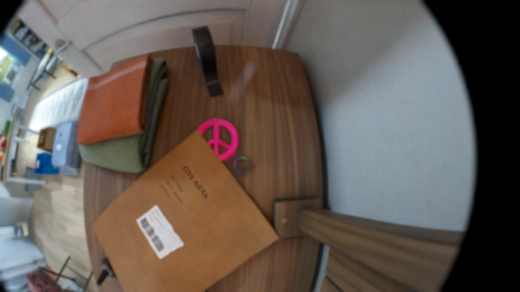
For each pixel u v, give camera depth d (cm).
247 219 20.9
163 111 24.5
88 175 22.7
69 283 78.2
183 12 30.7
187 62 26.3
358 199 15.2
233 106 24.4
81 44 28.2
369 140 13.6
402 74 6.4
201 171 22.1
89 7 16.6
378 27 6.8
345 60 15.4
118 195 22.1
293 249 20.5
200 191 21.8
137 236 20.0
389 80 8.5
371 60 10.4
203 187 21.9
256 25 36.7
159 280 16.9
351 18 10.4
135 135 19.5
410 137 7.0
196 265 18.9
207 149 22.3
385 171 10.8
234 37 43.1
